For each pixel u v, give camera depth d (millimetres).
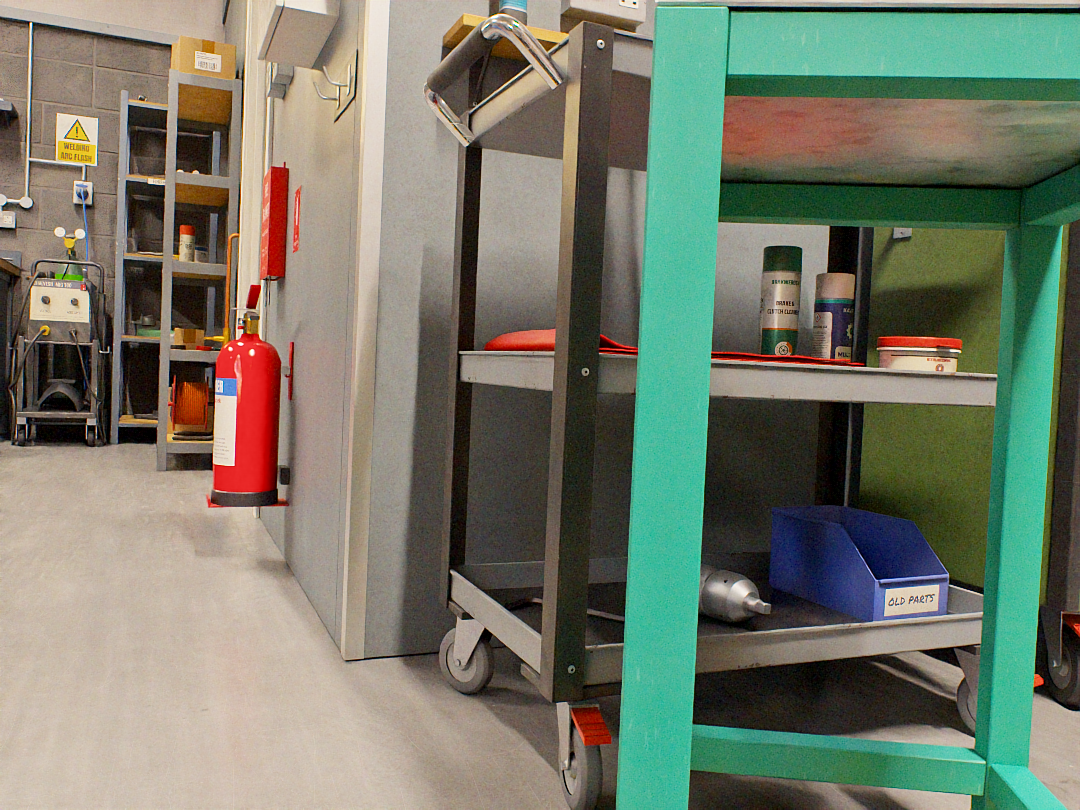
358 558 1499
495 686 1420
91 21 4979
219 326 4539
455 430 1388
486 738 1221
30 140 4929
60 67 4969
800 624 1292
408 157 1502
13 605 1739
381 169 1483
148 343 5205
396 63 1487
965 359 1577
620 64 998
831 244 1647
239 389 2093
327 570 1677
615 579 1499
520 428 1602
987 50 460
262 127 3578
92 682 1359
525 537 1616
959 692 1315
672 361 478
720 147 473
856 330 1882
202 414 3909
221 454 2106
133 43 5102
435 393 1539
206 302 5254
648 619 483
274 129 2710
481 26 1038
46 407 4761
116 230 5113
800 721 1332
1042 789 827
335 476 1630
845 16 466
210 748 1152
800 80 473
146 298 5191
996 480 892
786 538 1483
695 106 473
